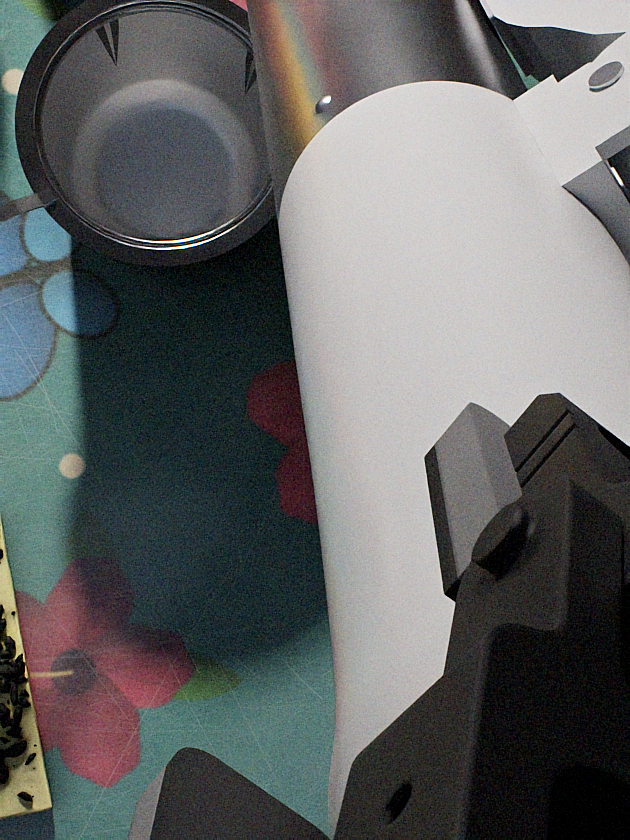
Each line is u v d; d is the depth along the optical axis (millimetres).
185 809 149
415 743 82
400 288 218
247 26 489
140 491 537
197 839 146
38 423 536
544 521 103
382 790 82
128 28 504
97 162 545
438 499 133
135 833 149
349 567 186
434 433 187
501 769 76
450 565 118
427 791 77
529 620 94
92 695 530
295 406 544
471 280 212
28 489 534
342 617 184
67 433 536
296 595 538
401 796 80
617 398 184
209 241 483
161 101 548
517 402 184
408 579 169
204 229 546
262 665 535
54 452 536
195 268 545
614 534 102
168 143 547
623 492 109
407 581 169
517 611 97
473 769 75
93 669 531
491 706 79
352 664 172
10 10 547
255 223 484
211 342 543
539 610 94
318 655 537
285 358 545
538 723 81
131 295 542
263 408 543
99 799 527
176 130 548
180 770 154
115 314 541
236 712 533
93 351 540
